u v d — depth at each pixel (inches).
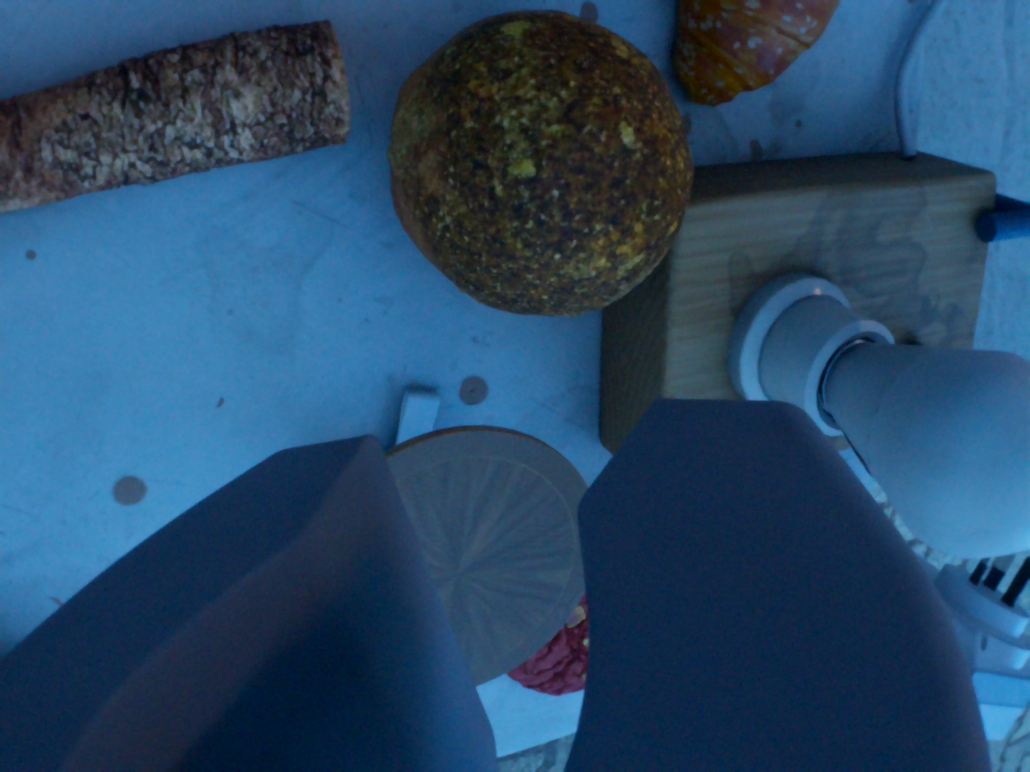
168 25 9.91
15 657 2.76
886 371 10.14
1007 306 43.18
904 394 9.60
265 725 3.09
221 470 12.24
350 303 12.11
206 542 3.35
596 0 11.85
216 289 11.32
